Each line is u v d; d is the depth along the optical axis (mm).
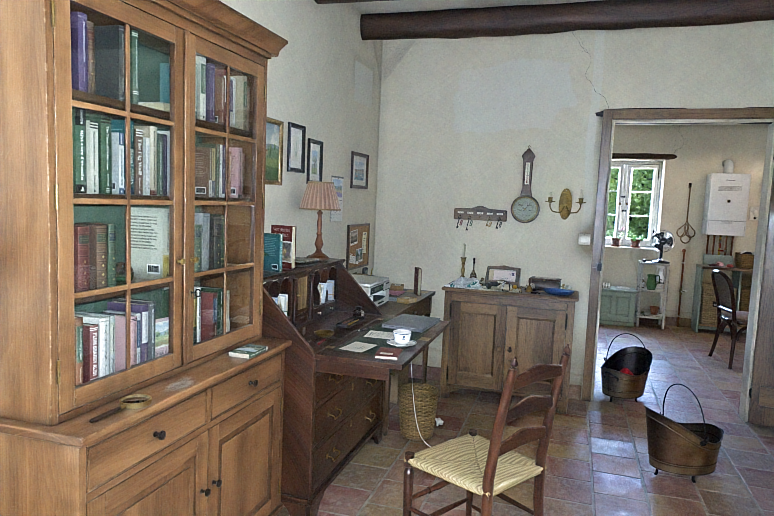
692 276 7525
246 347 2323
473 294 4307
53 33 1459
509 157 4550
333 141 3951
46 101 1452
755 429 4084
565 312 4128
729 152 7297
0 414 1576
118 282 1896
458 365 4385
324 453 2778
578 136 4394
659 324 7637
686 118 4154
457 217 4685
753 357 4179
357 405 3182
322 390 2702
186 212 1979
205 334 2323
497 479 2168
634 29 4230
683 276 7554
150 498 1771
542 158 4480
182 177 1961
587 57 4333
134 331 1879
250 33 2241
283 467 2671
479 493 2098
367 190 4663
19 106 1476
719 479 3293
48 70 1450
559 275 4512
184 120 1945
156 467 1781
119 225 2106
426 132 4721
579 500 2981
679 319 7598
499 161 4574
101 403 1689
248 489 2330
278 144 3222
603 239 4400
